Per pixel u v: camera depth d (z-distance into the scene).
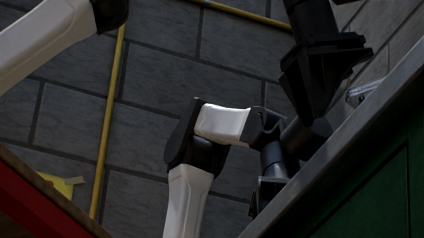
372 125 1.023
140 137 2.688
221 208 2.669
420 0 2.324
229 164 2.747
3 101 2.596
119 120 2.690
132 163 2.640
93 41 2.786
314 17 1.319
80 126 2.639
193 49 2.897
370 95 1.033
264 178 1.427
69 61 2.726
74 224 1.203
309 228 1.167
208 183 1.780
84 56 2.751
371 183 1.042
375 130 1.030
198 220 1.747
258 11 3.054
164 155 1.815
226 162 2.746
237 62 2.929
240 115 1.660
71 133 2.619
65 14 1.316
